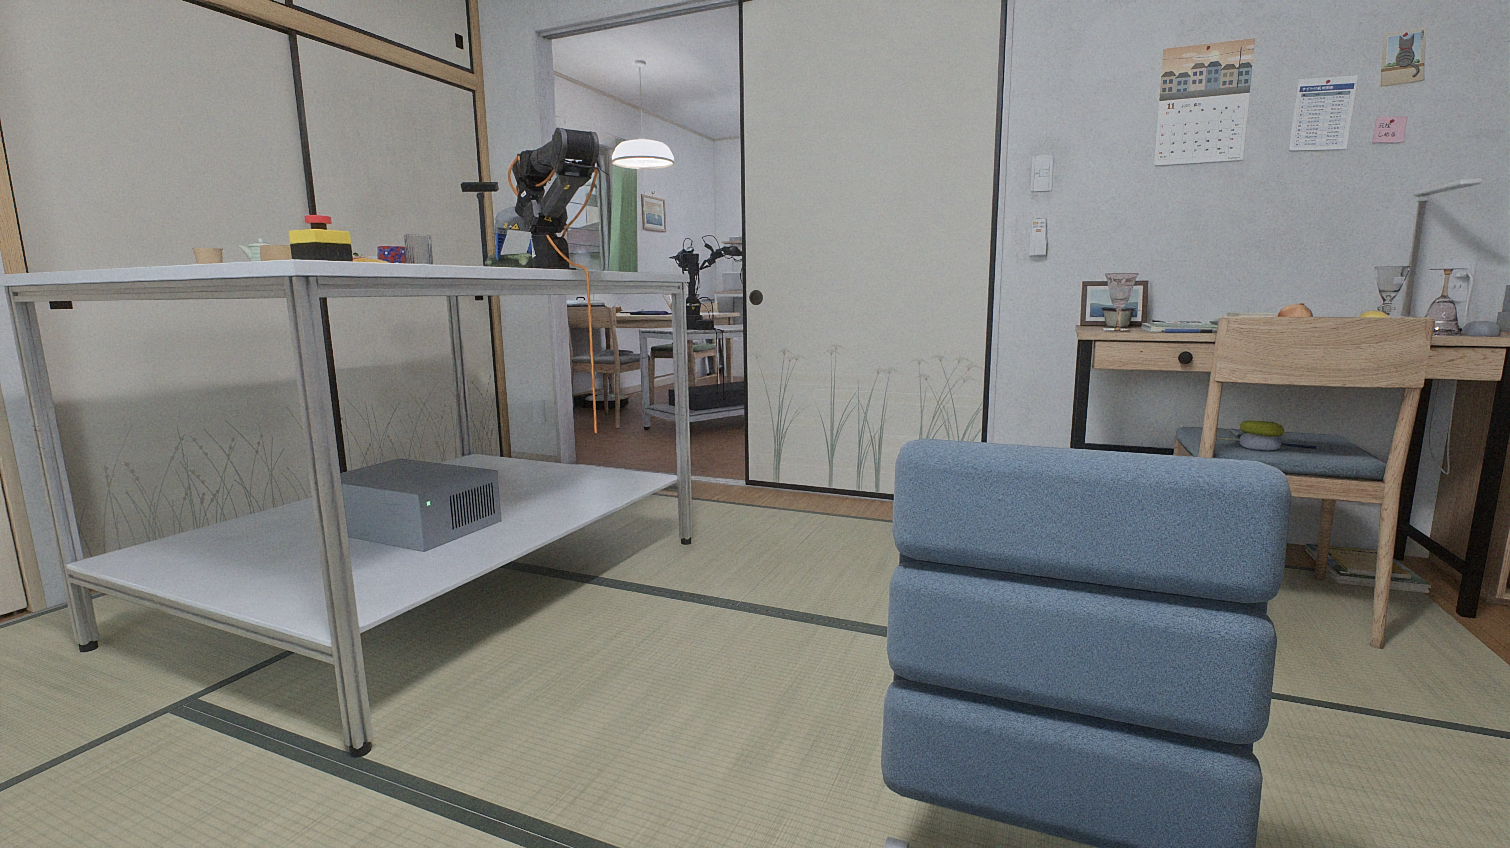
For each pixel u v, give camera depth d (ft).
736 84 17.535
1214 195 7.434
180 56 7.207
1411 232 6.855
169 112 7.152
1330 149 6.973
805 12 8.834
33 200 6.236
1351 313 7.150
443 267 4.565
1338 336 5.102
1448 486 6.904
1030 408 8.522
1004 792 3.029
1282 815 3.720
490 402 11.405
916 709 3.165
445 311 10.455
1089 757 2.886
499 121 10.806
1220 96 7.263
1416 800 3.808
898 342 9.093
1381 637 5.406
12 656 5.518
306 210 8.529
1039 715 3.005
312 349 3.845
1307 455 5.718
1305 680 5.004
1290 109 7.059
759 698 4.878
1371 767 4.080
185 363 7.435
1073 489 2.842
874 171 8.841
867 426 9.447
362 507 5.833
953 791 3.115
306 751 4.345
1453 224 6.722
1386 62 6.709
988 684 3.033
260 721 4.652
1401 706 4.671
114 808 3.854
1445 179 6.689
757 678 5.132
